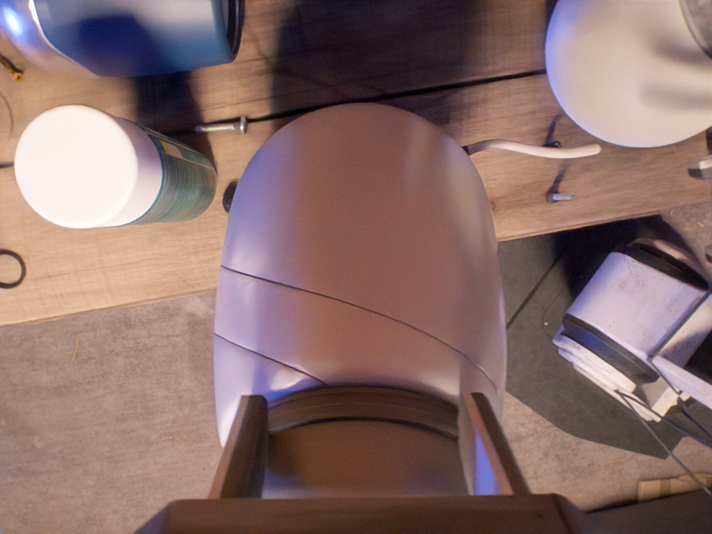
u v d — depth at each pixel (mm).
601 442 1195
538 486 1381
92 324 1300
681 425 1049
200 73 440
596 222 500
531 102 452
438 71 446
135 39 345
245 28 438
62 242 451
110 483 1343
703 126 368
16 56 433
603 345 686
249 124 446
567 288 1155
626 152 459
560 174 459
